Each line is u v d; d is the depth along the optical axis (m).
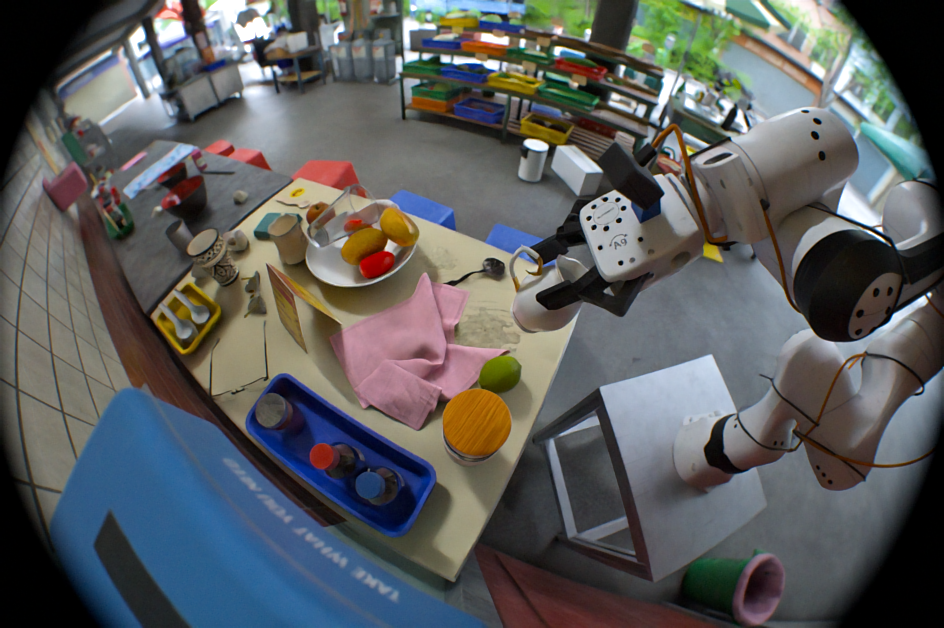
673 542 0.421
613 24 1.767
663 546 0.419
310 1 2.652
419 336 0.507
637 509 0.465
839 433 0.193
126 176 0.946
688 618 0.501
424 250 0.650
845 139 0.103
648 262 0.226
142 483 0.062
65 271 0.239
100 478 0.057
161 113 4.102
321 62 3.230
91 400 0.151
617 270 0.242
